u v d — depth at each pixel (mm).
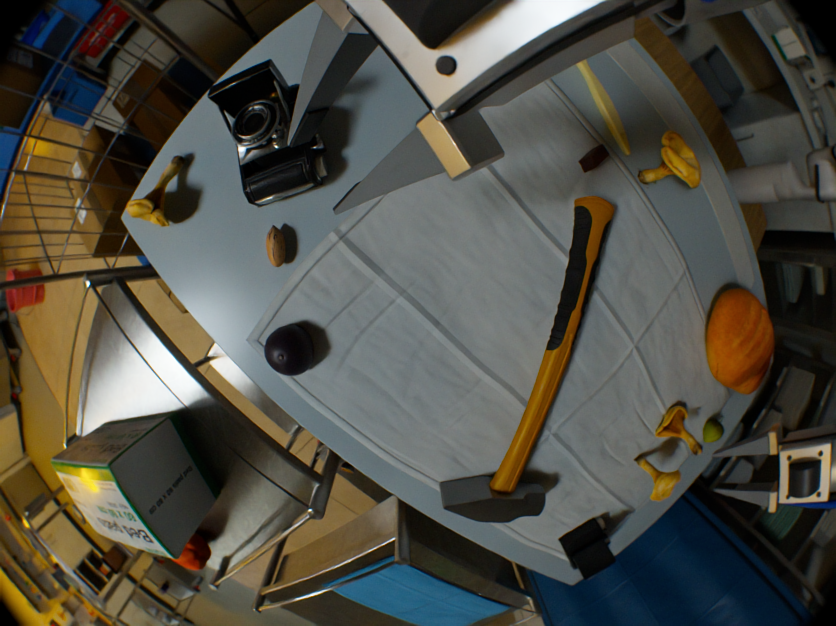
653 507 398
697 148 258
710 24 399
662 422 333
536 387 292
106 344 283
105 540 1176
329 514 1376
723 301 269
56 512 914
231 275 277
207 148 244
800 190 186
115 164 543
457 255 284
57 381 1145
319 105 122
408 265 284
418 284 288
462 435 326
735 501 877
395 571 376
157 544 188
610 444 346
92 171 514
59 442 1264
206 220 263
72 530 1376
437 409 317
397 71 239
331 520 1387
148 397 302
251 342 293
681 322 313
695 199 277
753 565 356
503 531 370
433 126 86
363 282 286
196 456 309
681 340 319
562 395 322
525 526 370
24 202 794
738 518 634
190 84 726
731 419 371
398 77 241
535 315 300
